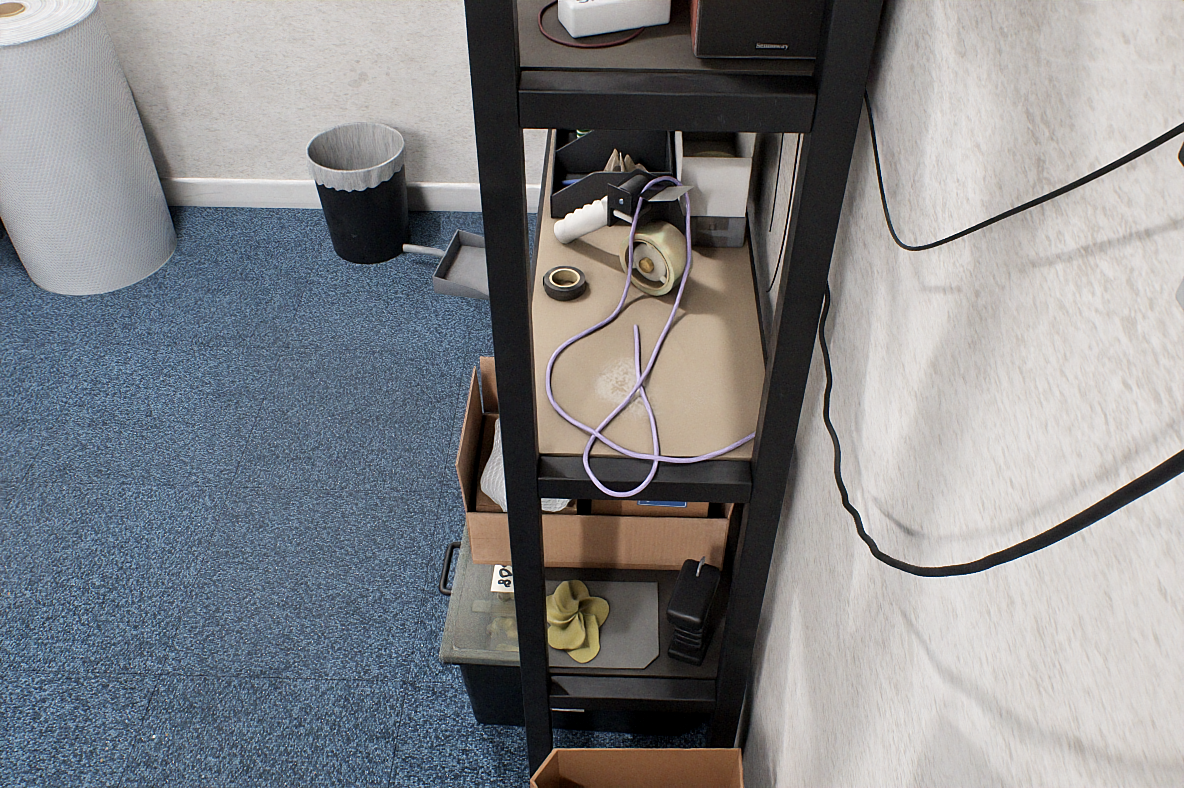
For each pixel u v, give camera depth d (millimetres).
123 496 2418
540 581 1386
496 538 1713
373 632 2152
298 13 2863
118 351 2790
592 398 1342
